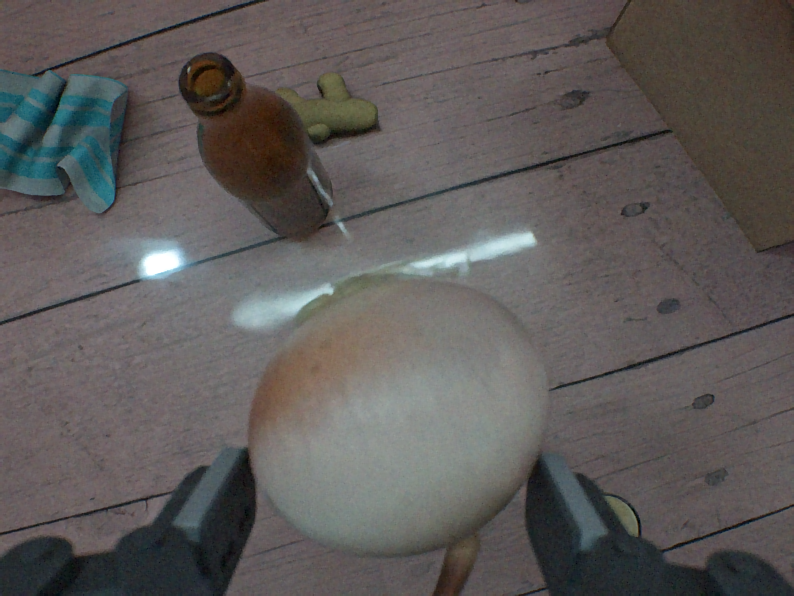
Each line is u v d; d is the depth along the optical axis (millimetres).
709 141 391
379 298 120
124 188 441
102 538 417
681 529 399
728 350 409
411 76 439
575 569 104
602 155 426
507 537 404
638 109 428
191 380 425
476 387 106
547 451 408
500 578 402
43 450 425
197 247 434
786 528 395
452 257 424
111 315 432
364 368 106
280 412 112
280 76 443
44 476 423
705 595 89
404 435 102
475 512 111
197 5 453
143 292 432
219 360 425
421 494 104
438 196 429
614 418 408
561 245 422
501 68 436
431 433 102
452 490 105
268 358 424
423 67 439
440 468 103
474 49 438
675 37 360
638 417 408
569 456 407
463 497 107
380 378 105
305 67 443
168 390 425
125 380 427
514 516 405
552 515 117
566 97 432
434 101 436
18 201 444
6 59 457
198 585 79
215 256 432
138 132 445
